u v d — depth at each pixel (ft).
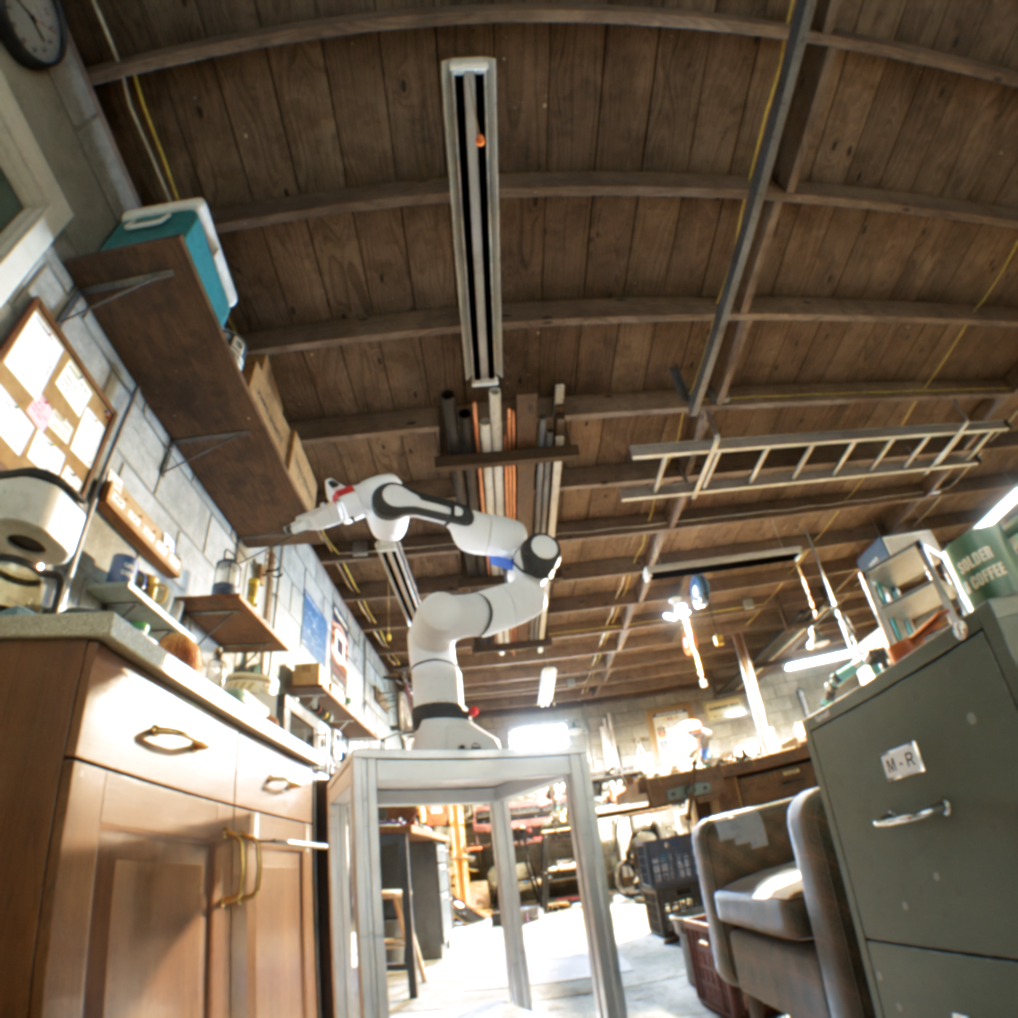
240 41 4.336
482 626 4.375
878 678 2.114
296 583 10.509
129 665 2.371
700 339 8.944
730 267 6.365
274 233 6.580
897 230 7.326
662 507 12.978
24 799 1.729
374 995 2.208
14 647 2.106
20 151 3.434
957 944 1.498
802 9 3.883
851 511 14.397
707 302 8.125
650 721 24.566
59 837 1.670
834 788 2.419
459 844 16.809
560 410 8.399
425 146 5.981
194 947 2.311
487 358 7.015
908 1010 1.685
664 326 8.663
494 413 8.029
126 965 1.792
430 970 7.897
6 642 2.117
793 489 13.057
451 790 4.282
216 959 2.465
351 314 7.820
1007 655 1.430
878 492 13.495
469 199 5.239
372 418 9.416
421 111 5.627
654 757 23.559
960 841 1.564
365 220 6.662
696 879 8.925
